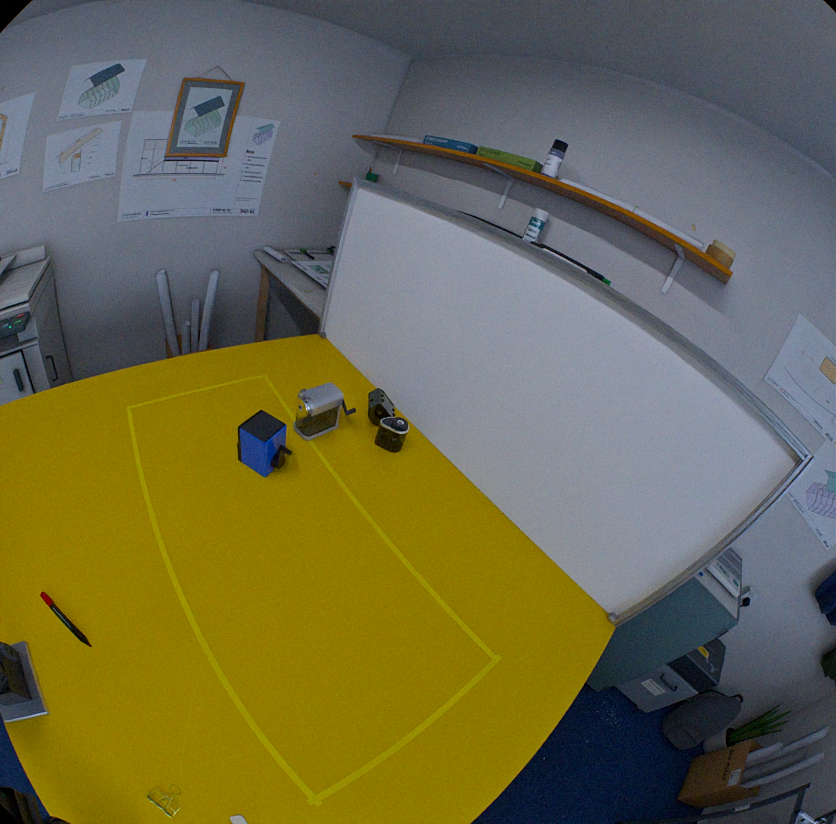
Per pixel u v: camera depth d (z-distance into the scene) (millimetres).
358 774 349
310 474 810
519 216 1414
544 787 851
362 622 579
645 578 653
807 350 719
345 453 902
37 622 269
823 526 719
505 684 547
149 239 1307
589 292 620
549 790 838
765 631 906
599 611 738
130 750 219
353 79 1382
